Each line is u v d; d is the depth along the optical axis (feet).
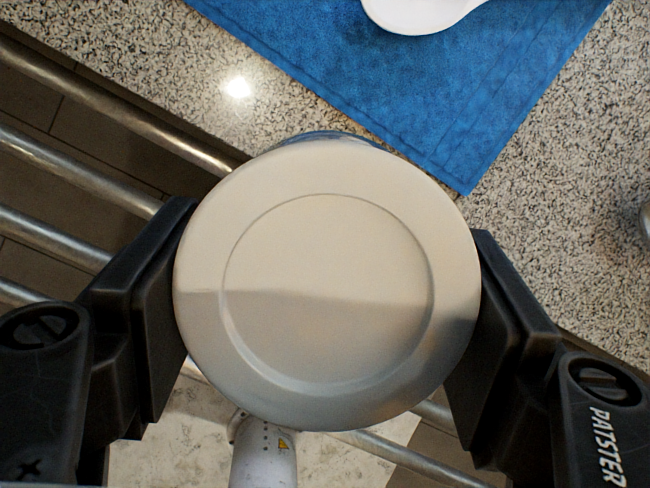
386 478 2.543
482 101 1.316
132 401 0.242
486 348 0.257
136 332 0.231
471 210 1.428
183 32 1.205
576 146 1.397
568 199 1.447
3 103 3.532
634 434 0.184
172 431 2.324
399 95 1.290
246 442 2.118
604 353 4.748
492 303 0.255
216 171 1.519
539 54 1.292
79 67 3.505
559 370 0.213
